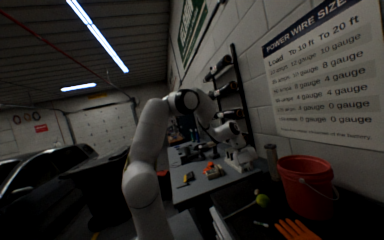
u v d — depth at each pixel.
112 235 1.886
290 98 0.666
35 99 5.581
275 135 0.825
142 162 0.452
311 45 0.527
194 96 0.484
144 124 0.442
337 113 0.502
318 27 0.493
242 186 0.777
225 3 0.970
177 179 1.225
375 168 0.445
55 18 2.263
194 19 1.567
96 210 1.989
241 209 0.602
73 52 3.234
